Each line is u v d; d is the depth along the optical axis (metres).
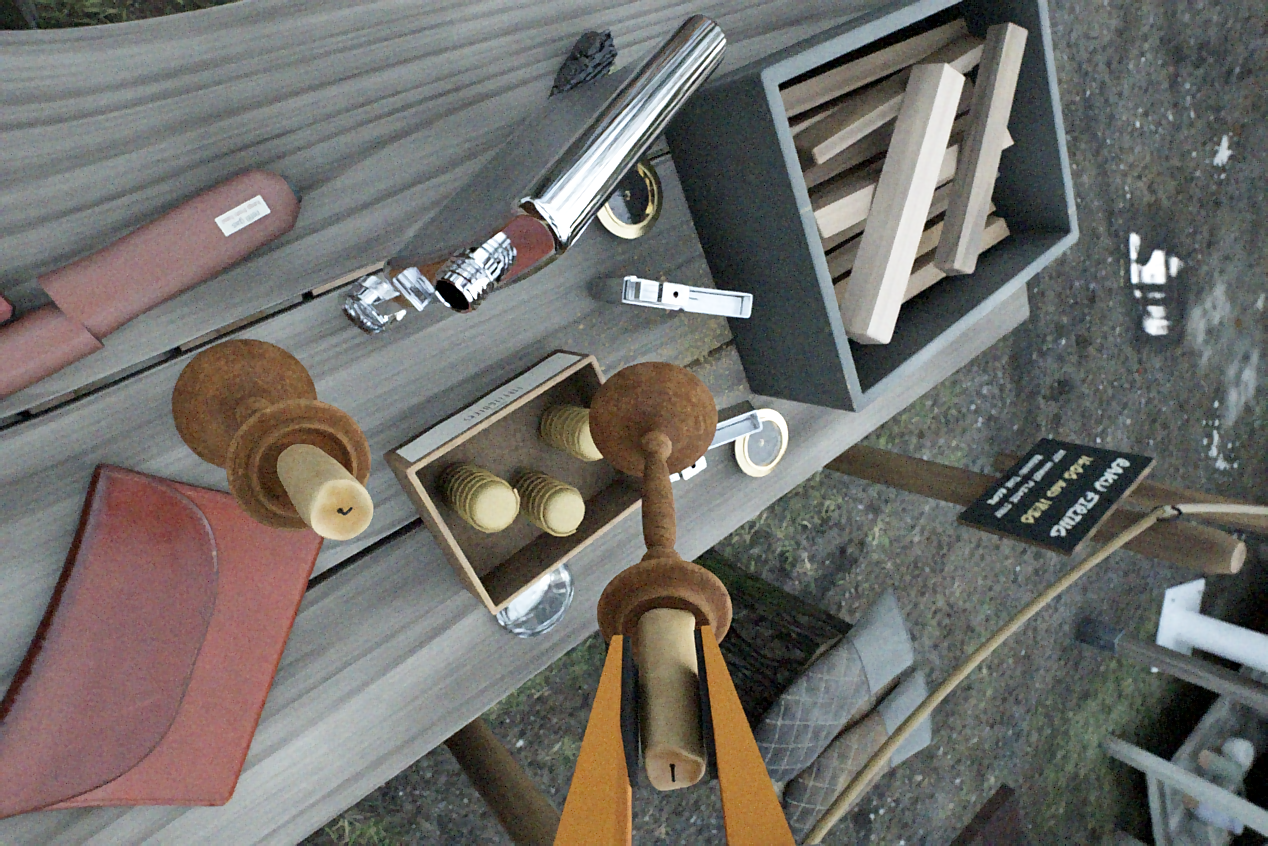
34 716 0.310
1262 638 3.020
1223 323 3.029
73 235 0.298
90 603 0.313
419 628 0.405
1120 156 2.385
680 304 0.397
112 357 0.311
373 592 0.389
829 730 1.228
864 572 2.004
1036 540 1.108
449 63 0.366
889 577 2.066
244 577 0.346
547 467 0.427
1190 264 2.781
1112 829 3.252
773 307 0.441
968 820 2.543
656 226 0.445
